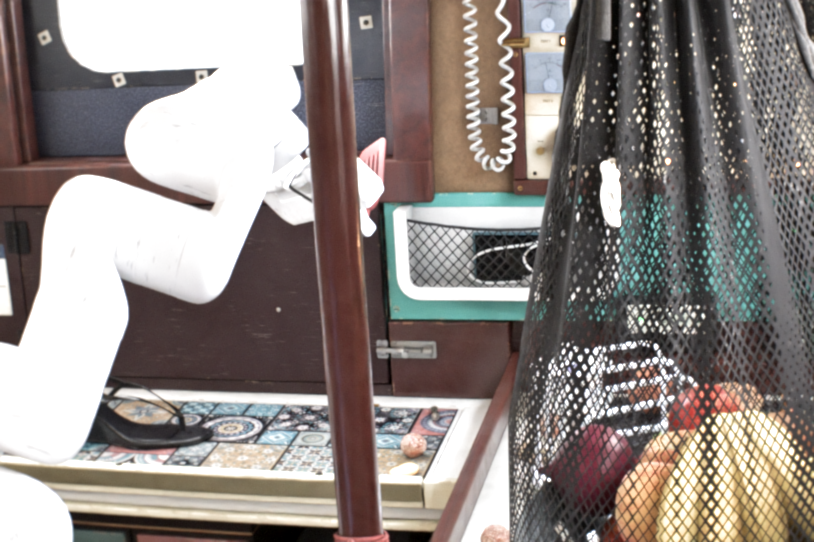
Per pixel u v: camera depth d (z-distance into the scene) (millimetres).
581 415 927
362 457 1086
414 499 1763
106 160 2075
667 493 991
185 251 1303
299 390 2103
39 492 1201
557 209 975
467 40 1920
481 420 1982
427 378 2062
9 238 2113
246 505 1824
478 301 2030
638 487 1035
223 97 1518
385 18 1955
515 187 1959
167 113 1379
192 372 2121
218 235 1314
